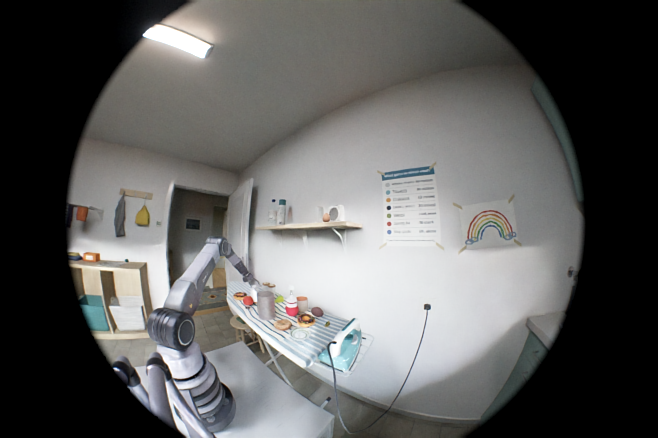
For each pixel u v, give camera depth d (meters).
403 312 0.620
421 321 0.553
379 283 0.729
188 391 0.110
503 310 0.307
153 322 0.146
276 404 0.237
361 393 0.624
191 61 0.383
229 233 1.922
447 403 0.283
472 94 0.420
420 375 0.460
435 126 0.590
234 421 0.134
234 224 1.770
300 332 0.543
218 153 1.575
